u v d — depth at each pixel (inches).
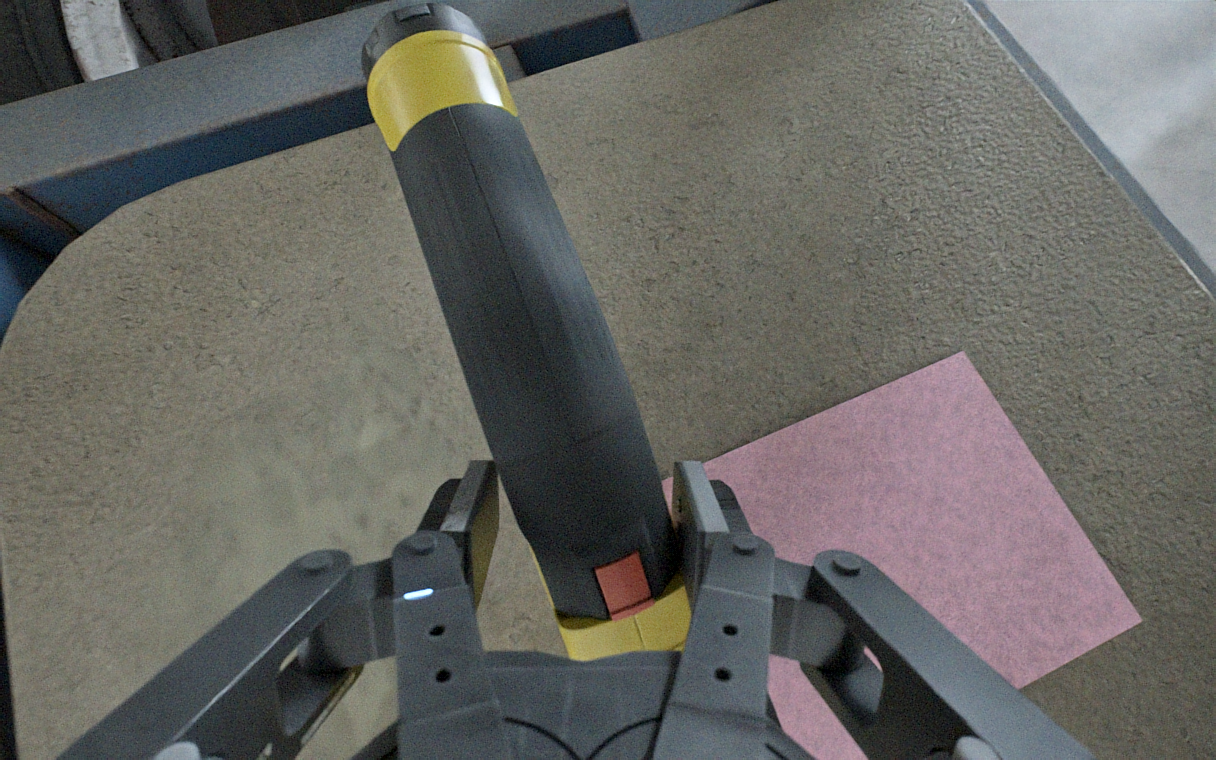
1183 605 9.63
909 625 3.86
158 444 10.02
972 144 12.64
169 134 14.74
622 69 13.05
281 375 10.49
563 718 3.19
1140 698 9.15
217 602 9.21
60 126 14.72
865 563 4.49
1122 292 11.54
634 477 5.39
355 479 9.92
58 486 9.74
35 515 9.58
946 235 11.86
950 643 3.71
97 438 10.03
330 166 11.98
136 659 8.94
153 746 2.95
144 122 14.84
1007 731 3.11
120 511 9.64
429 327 10.87
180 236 11.35
